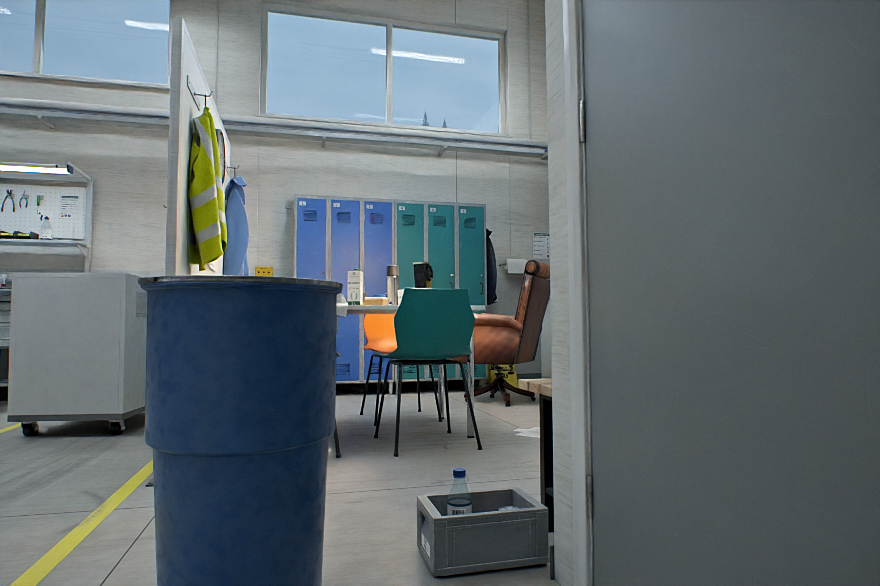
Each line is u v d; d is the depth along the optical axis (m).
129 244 5.030
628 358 1.030
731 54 0.785
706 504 0.827
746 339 0.756
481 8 6.023
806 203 0.666
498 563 1.357
